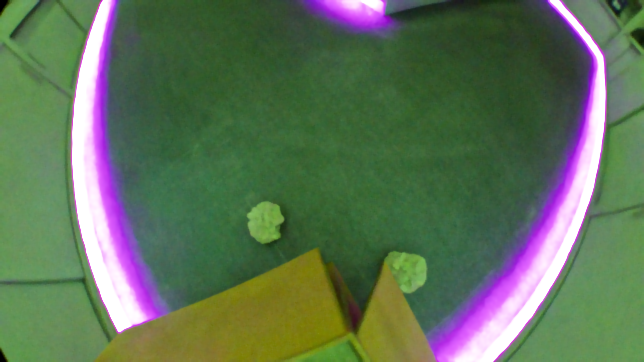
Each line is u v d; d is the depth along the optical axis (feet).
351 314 0.492
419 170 1.389
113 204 1.300
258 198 1.337
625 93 0.866
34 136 0.610
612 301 0.330
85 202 1.238
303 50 1.607
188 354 0.374
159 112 1.484
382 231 1.301
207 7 1.819
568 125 1.559
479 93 1.558
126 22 1.924
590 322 0.402
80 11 1.207
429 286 1.221
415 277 1.063
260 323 0.439
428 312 1.180
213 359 0.342
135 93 1.545
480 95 1.553
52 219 0.686
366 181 1.368
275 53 1.600
